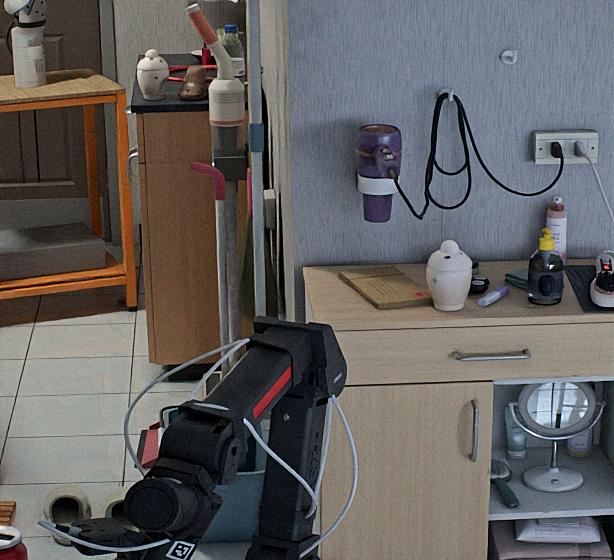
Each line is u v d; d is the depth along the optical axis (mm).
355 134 3386
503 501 3386
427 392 3197
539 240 3183
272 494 2012
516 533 3450
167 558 1768
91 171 5509
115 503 3838
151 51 4466
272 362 1891
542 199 3461
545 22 3323
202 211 4569
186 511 1714
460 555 3336
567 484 3427
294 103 3354
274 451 2007
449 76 3353
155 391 4682
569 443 3588
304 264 3483
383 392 3192
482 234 3482
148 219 4568
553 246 3181
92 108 5435
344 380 2019
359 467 3248
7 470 4174
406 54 3331
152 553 1769
